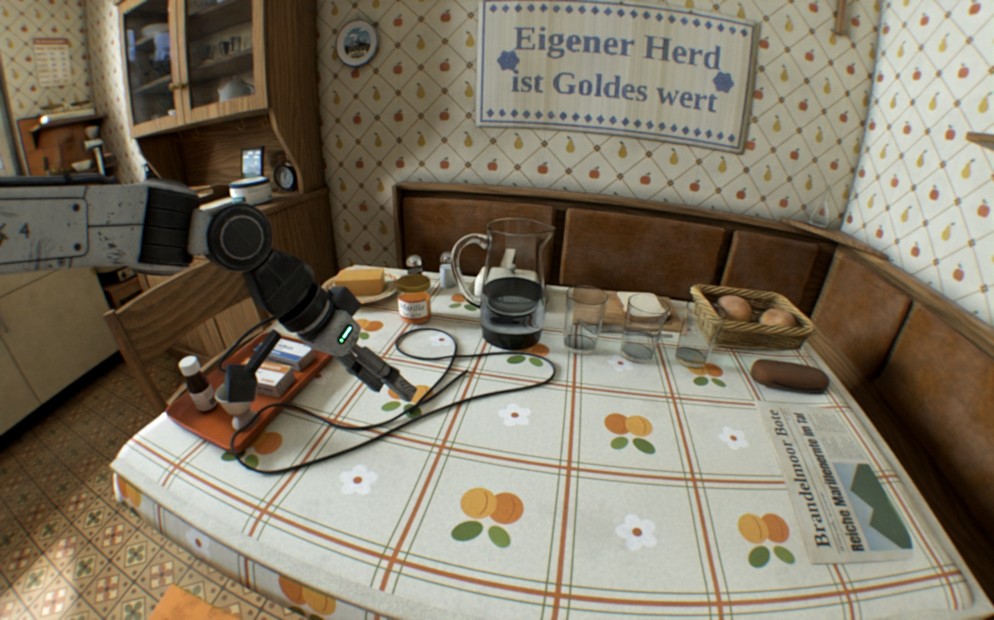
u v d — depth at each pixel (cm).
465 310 77.1
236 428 43.1
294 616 72.7
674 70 98.2
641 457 43.4
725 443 44.5
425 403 52.0
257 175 131.7
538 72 107.7
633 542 32.9
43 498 76.9
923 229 66.5
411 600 27.4
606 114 109.7
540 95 111.1
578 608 26.7
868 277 85.3
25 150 109.1
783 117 95.7
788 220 106.5
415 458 42.9
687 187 114.7
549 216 123.8
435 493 38.5
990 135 34.0
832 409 47.7
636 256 123.7
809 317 121.5
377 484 39.0
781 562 27.9
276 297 24.7
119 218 15.1
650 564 30.3
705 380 57.2
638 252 122.9
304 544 30.7
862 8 69.6
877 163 84.2
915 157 67.3
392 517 35.2
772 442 43.1
